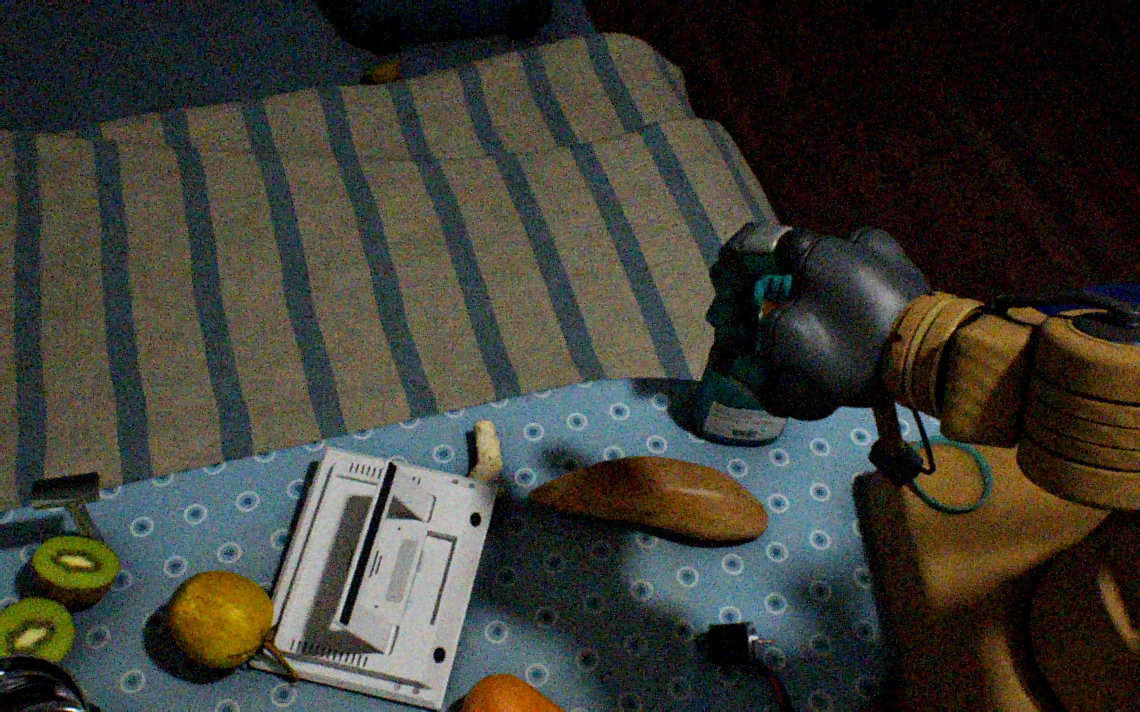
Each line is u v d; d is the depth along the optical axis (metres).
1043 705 0.781
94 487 0.794
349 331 1.409
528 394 0.981
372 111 1.682
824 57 2.649
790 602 0.891
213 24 1.859
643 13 2.677
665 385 0.999
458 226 1.528
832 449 0.978
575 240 1.534
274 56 1.833
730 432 0.949
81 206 1.482
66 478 0.797
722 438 0.959
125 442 1.290
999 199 2.433
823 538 0.927
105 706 0.794
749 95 2.548
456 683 0.828
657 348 1.442
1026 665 0.796
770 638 0.872
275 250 1.472
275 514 0.891
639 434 0.966
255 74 1.801
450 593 0.834
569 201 1.575
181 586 0.786
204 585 0.780
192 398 1.332
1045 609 0.781
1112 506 0.474
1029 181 2.474
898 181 2.435
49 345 1.355
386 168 1.575
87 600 0.813
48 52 1.782
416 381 1.376
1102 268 2.346
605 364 1.418
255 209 1.508
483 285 1.473
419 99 1.706
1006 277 2.305
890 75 2.634
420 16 1.826
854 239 0.586
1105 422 0.464
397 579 0.834
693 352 1.443
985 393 0.507
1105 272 2.340
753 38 2.664
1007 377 0.502
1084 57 2.747
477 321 1.438
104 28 1.829
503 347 1.419
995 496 0.878
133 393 1.328
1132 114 2.642
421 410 1.341
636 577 0.890
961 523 0.861
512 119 1.705
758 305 0.631
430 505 0.861
